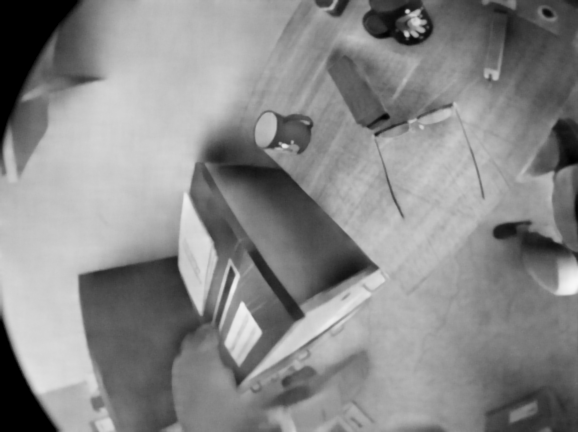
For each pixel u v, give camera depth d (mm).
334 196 442
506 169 250
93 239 484
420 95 310
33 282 313
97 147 357
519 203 756
